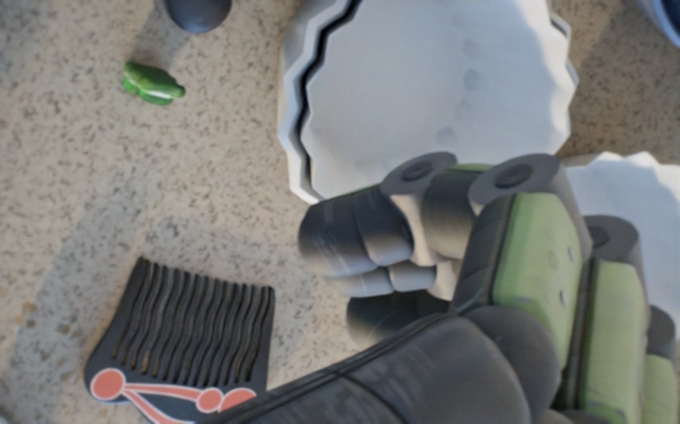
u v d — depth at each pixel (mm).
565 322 204
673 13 679
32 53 599
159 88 594
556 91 611
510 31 614
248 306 667
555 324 199
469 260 209
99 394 649
